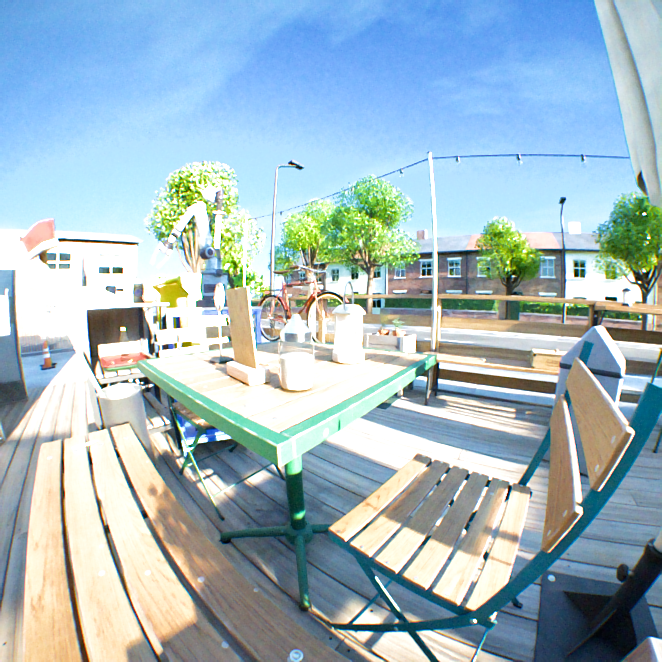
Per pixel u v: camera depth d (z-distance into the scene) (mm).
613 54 228
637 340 1439
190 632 193
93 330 1502
